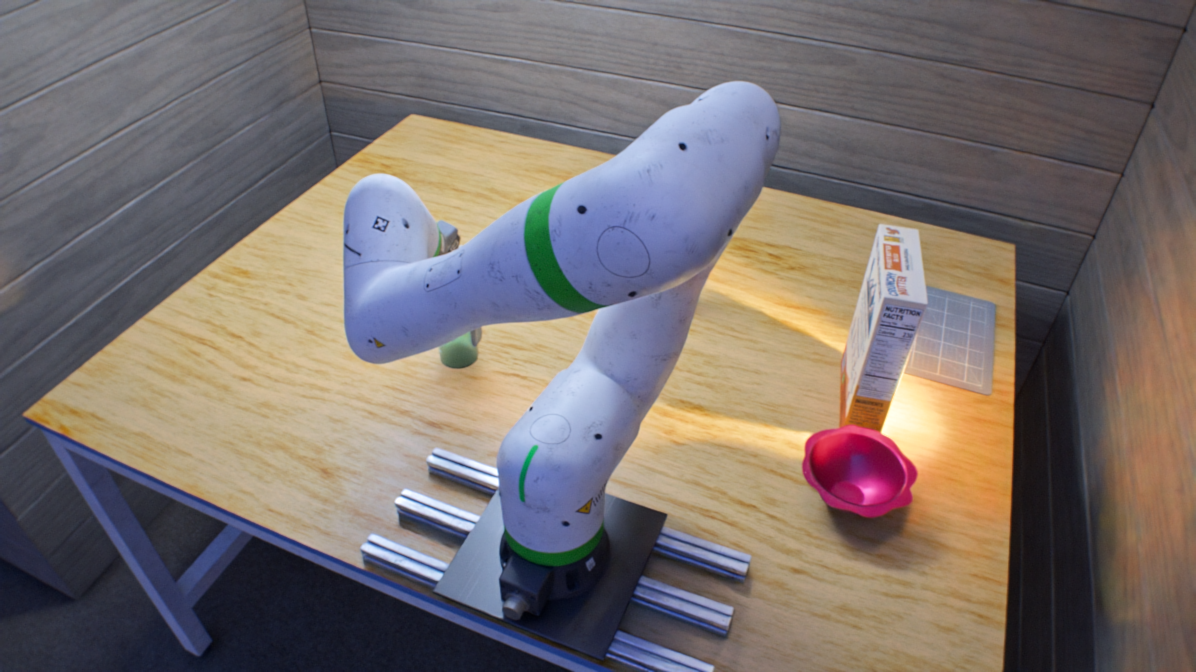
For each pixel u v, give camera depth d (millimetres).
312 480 1250
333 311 1572
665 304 940
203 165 2072
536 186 1950
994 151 1804
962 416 1379
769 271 1697
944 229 1840
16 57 1506
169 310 1567
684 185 642
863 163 1947
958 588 1117
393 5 2163
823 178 2014
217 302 1589
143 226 1936
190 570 1839
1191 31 1457
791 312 1592
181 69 1916
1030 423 1984
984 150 1812
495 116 2267
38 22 1529
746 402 1399
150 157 1901
